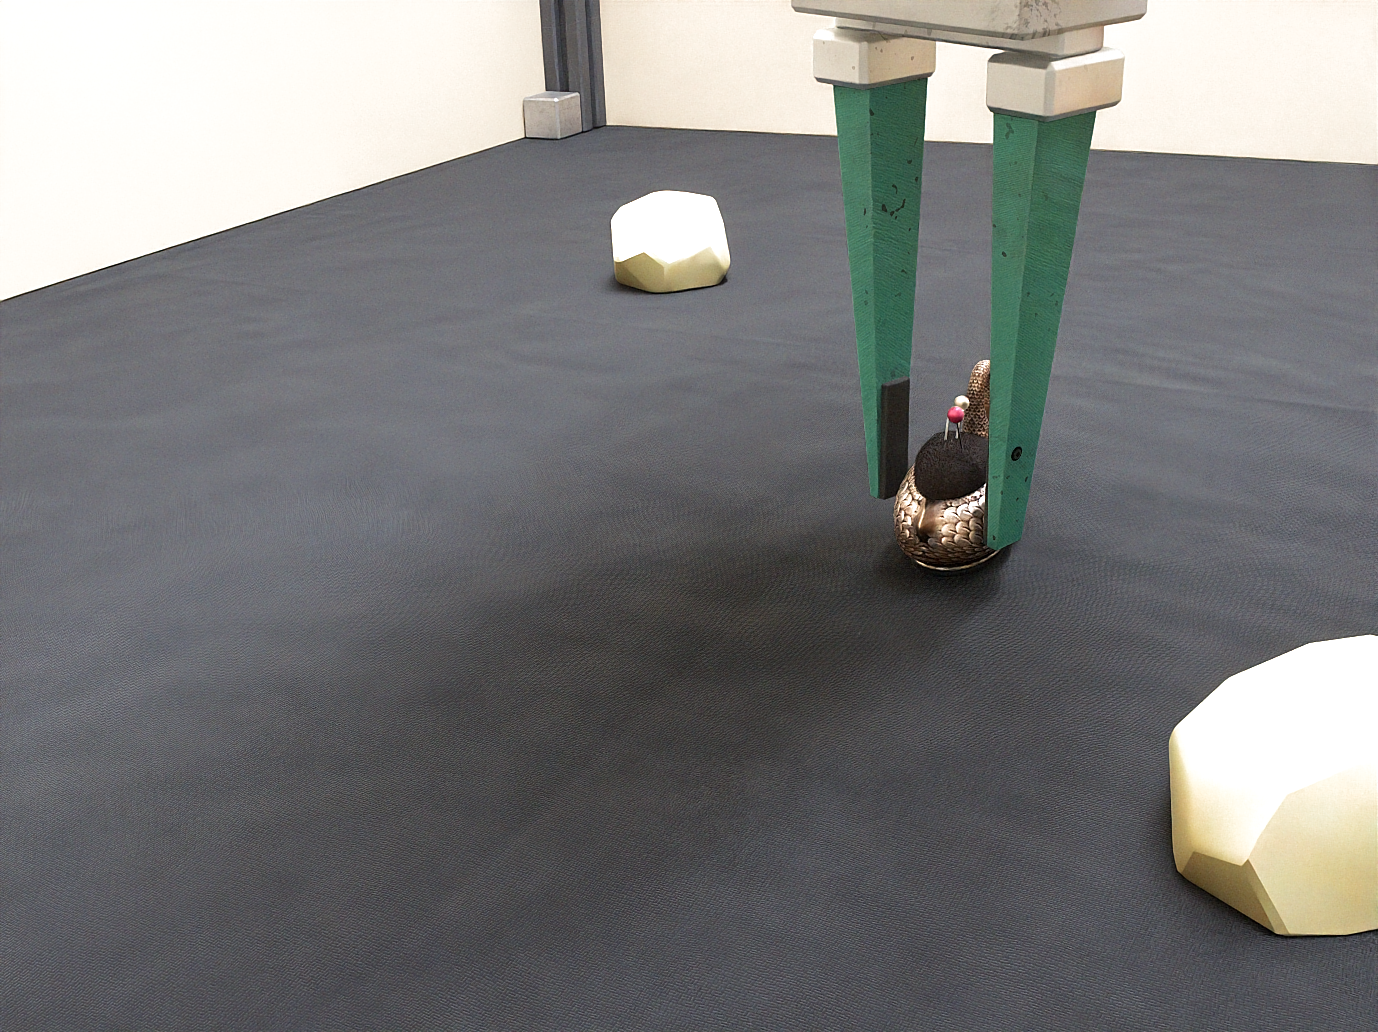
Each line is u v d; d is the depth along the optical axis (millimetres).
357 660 357
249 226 799
